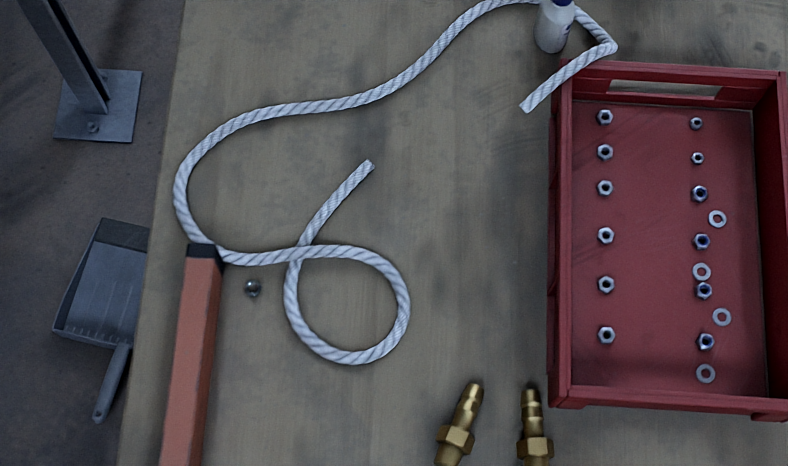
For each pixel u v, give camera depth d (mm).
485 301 908
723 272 905
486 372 887
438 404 878
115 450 1651
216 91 974
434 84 977
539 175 947
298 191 941
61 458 1647
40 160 1815
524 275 916
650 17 1002
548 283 903
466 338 897
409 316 897
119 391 1682
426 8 1004
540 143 958
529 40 993
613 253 910
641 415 876
